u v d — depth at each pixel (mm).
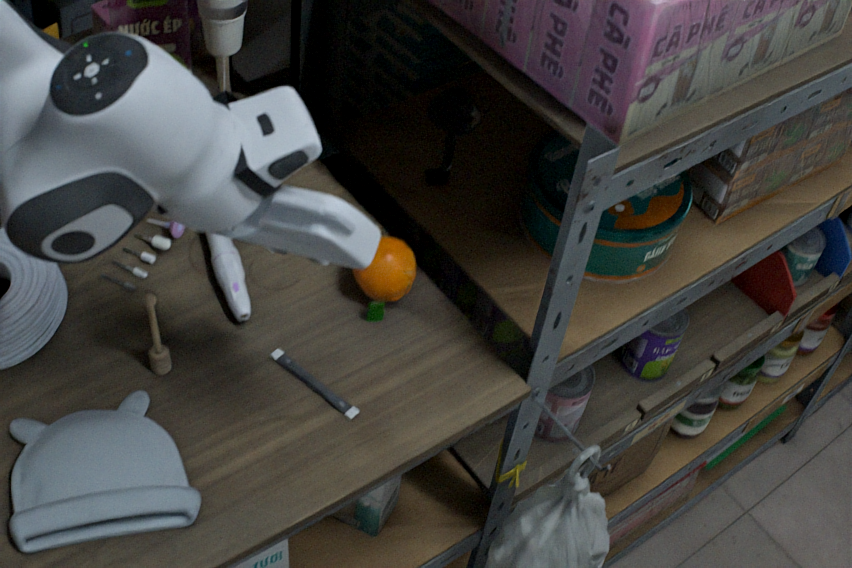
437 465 1343
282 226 791
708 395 1714
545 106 921
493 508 1249
